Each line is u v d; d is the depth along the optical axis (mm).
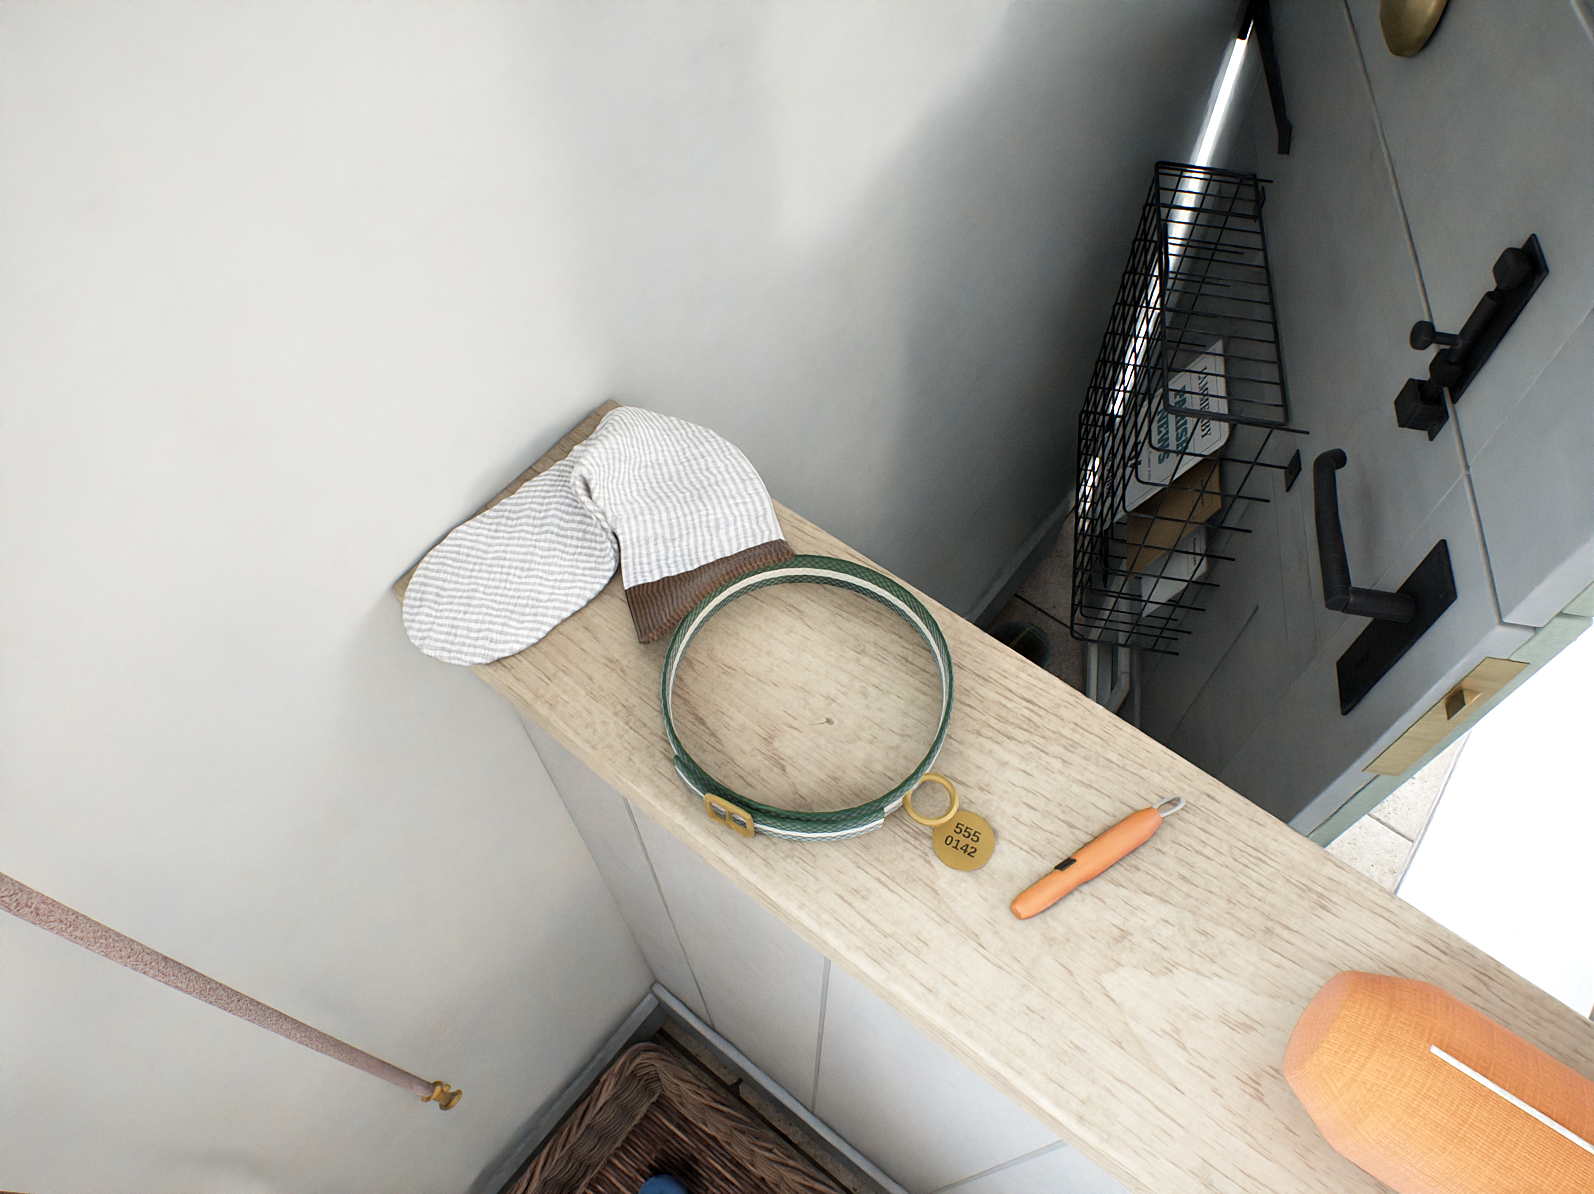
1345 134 814
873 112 629
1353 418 735
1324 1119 337
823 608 494
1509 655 530
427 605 495
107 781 425
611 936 1081
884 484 1007
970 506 1305
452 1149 1043
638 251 525
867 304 767
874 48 591
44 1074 485
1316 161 878
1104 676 1563
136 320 332
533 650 486
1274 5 1059
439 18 361
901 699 467
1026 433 1336
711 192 546
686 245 554
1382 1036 326
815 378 765
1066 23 777
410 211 399
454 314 448
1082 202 1031
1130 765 447
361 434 442
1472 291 580
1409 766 645
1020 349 1125
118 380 338
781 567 489
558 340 513
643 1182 1306
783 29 517
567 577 502
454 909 755
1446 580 563
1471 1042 319
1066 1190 602
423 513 501
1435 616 572
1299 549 809
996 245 908
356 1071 766
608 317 535
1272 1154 362
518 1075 1085
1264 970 398
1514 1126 305
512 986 931
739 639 486
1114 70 909
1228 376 845
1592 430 453
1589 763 1341
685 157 513
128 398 344
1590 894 1245
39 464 330
